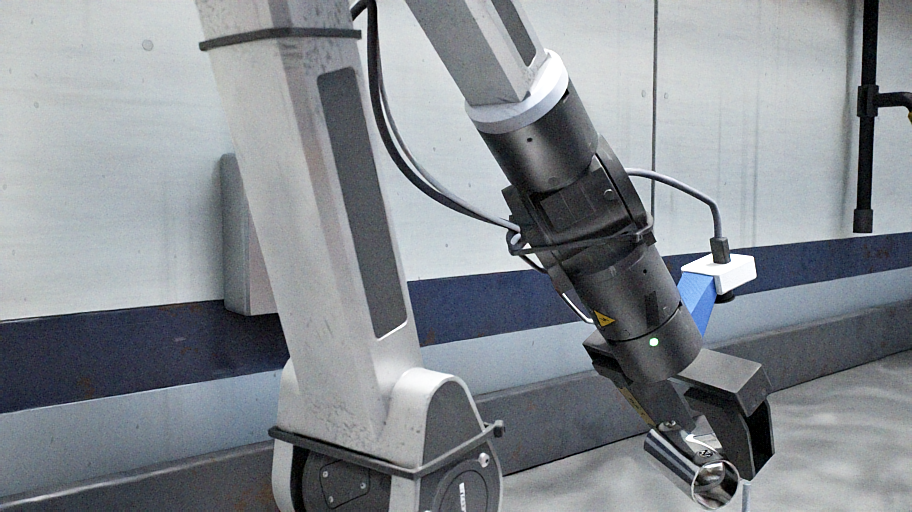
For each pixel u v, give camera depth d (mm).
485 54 400
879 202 1269
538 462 788
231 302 592
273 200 323
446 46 408
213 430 608
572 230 474
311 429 367
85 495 526
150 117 562
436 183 447
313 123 300
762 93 1038
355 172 317
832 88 1151
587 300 508
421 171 441
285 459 377
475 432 355
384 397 337
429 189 448
